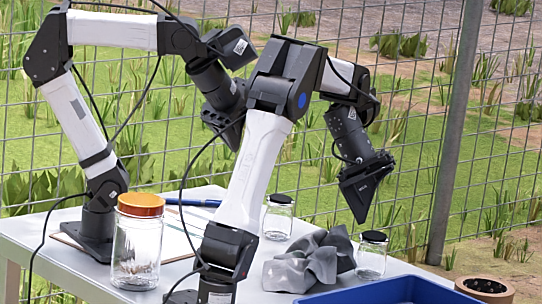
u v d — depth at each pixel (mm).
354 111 2662
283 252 2821
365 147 2658
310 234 2727
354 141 2656
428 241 5454
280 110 2412
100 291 2597
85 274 2638
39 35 2626
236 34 2612
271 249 2833
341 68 2566
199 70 2630
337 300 2501
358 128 2660
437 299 2561
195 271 2417
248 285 2640
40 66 2644
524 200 5756
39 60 2641
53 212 2958
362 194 2668
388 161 2661
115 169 2702
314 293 2624
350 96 2601
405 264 2802
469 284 2605
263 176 2436
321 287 2655
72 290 2664
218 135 2532
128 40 2632
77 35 2636
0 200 4255
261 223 2979
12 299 2918
